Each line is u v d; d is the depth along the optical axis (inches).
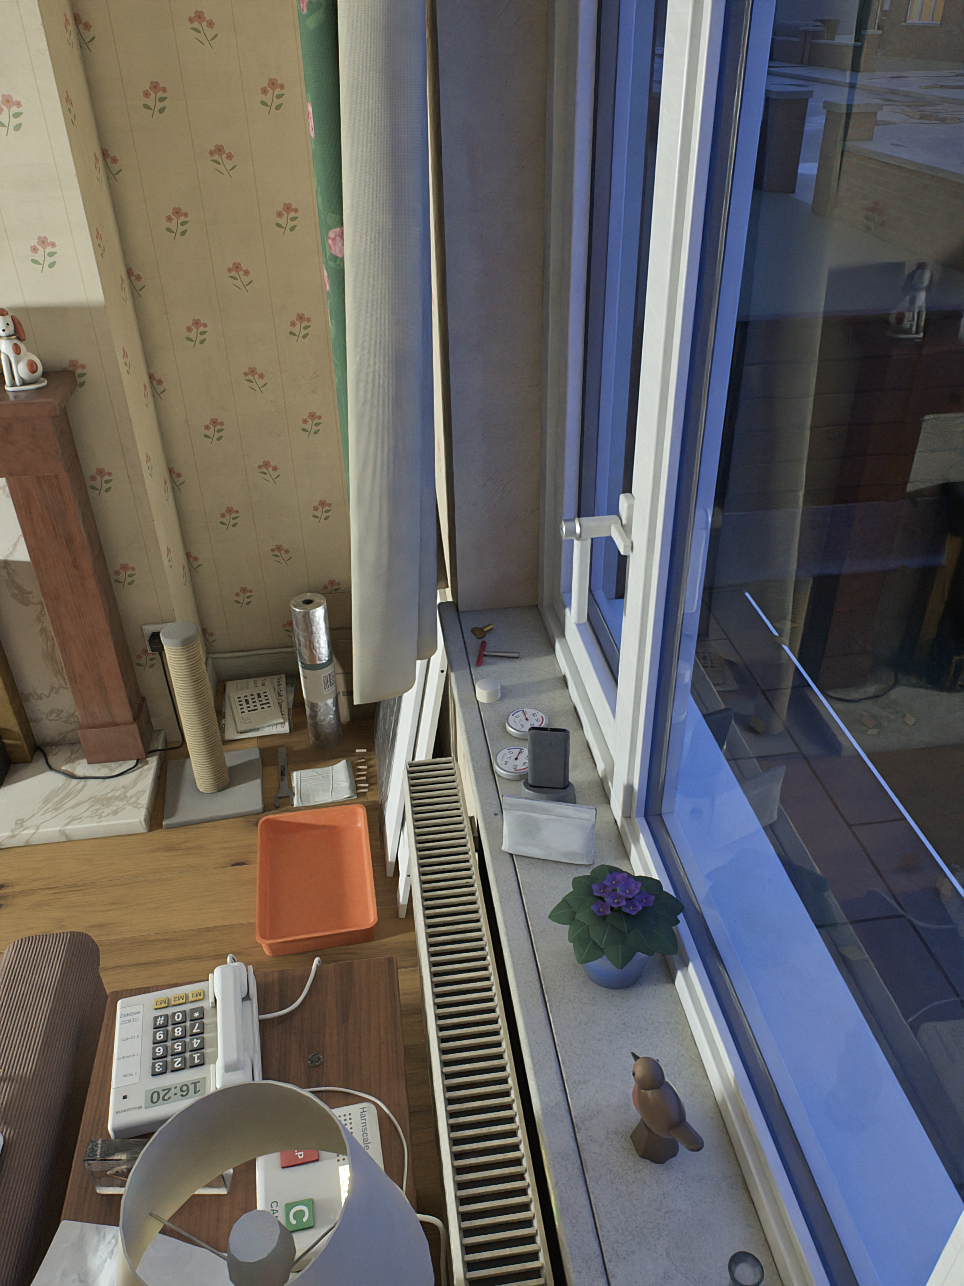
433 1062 45.82
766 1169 33.55
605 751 52.73
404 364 49.00
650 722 44.42
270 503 110.57
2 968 56.81
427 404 55.25
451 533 67.15
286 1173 45.43
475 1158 41.61
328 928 88.99
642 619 41.99
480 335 56.99
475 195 52.81
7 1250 44.07
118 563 99.15
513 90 50.33
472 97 50.24
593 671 54.91
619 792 48.47
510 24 48.73
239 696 117.55
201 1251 44.07
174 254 95.01
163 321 98.24
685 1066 38.31
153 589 101.31
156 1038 51.62
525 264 55.16
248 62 87.29
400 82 42.06
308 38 42.36
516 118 51.06
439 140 52.10
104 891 93.28
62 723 107.32
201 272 96.25
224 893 92.86
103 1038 53.28
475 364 57.88
